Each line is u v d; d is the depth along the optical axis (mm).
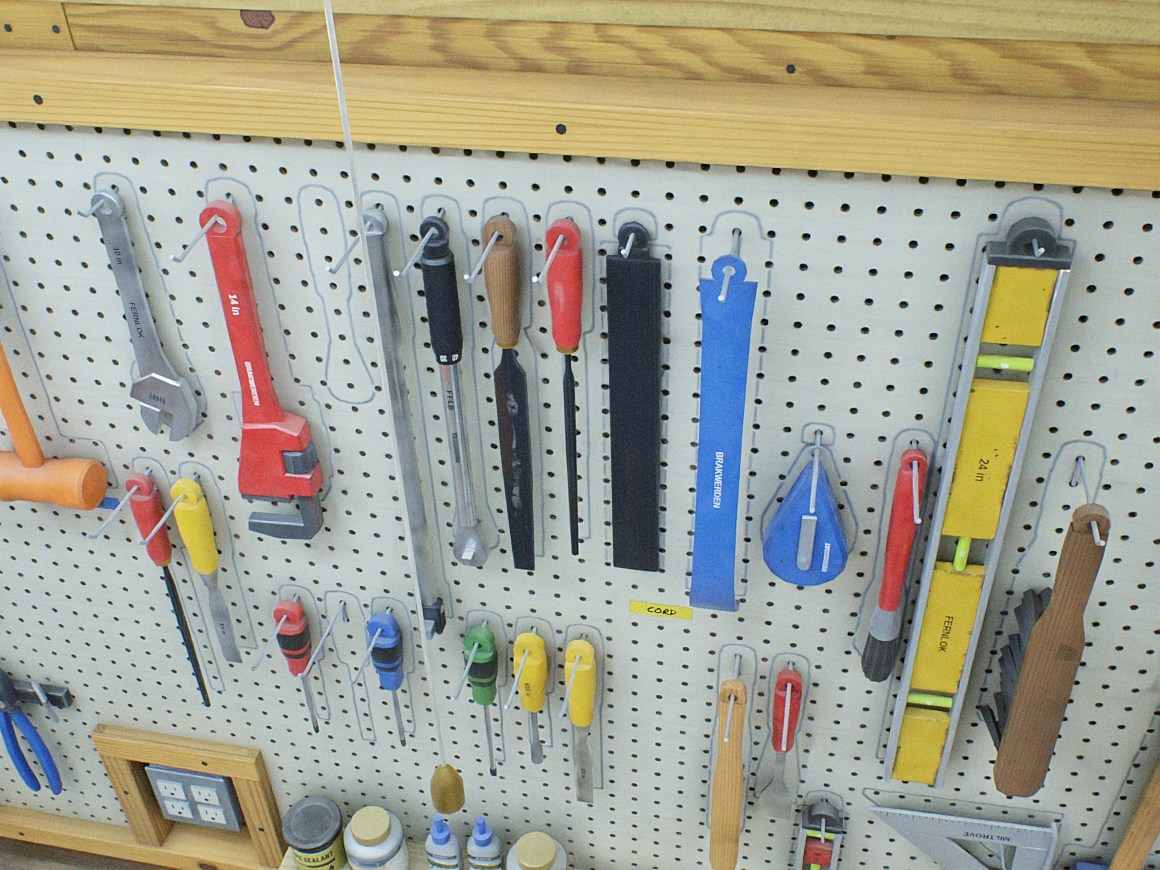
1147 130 768
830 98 826
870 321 911
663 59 861
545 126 844
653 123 826
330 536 1180
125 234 986
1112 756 1138
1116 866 1191
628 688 1224
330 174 932
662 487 1057
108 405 1140
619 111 826
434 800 661
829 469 1003
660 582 1124
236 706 1387
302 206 955
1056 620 942
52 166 982
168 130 911
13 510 1258
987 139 784
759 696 1191
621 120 830
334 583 1221
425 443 1080
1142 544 983
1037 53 805
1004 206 834
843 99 824
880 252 875
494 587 1175
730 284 855
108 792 1564
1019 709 1010
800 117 802
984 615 1027
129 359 1094
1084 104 804
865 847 1300
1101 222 827
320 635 1277
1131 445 928
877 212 857
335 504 1152
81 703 1451
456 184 914
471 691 1280
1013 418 908
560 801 1367
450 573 1176
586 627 1182
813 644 1131
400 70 894
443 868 1408
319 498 1151
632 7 839
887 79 837
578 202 901
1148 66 796
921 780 1177
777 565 1030
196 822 1536
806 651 1138
